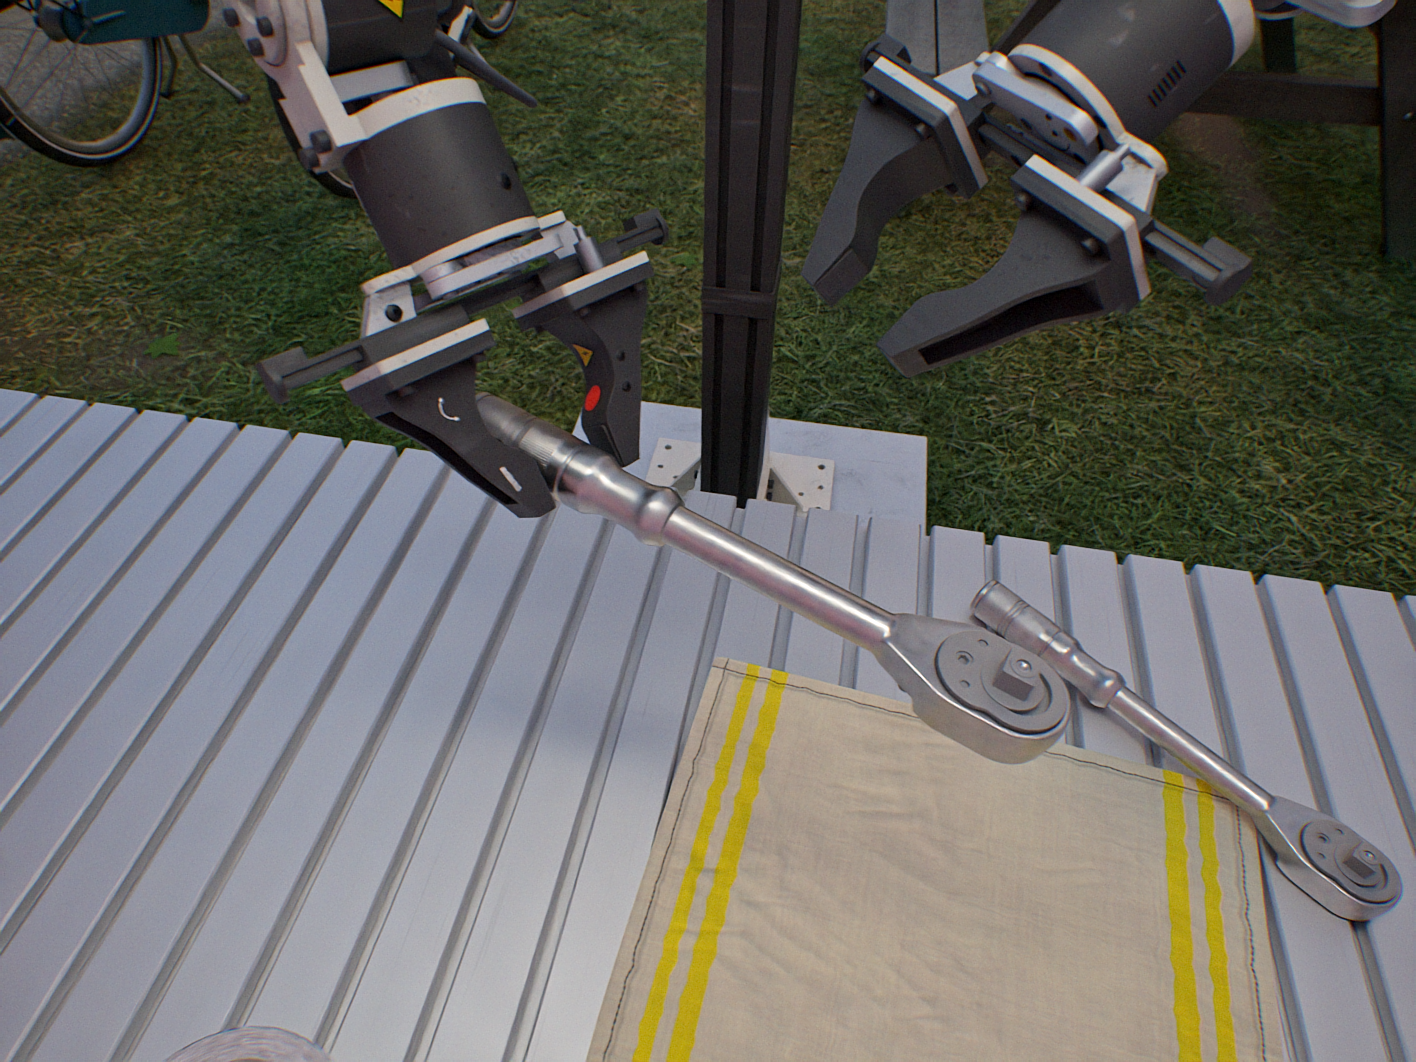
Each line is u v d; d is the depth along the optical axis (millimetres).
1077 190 274
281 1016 428
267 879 471
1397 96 2035
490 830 491
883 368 1959
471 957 446
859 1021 427
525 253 324
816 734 530
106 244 2303
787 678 556
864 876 474
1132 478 1752
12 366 1981
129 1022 426
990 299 292
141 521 642
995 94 309
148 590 600
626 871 475
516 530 639
